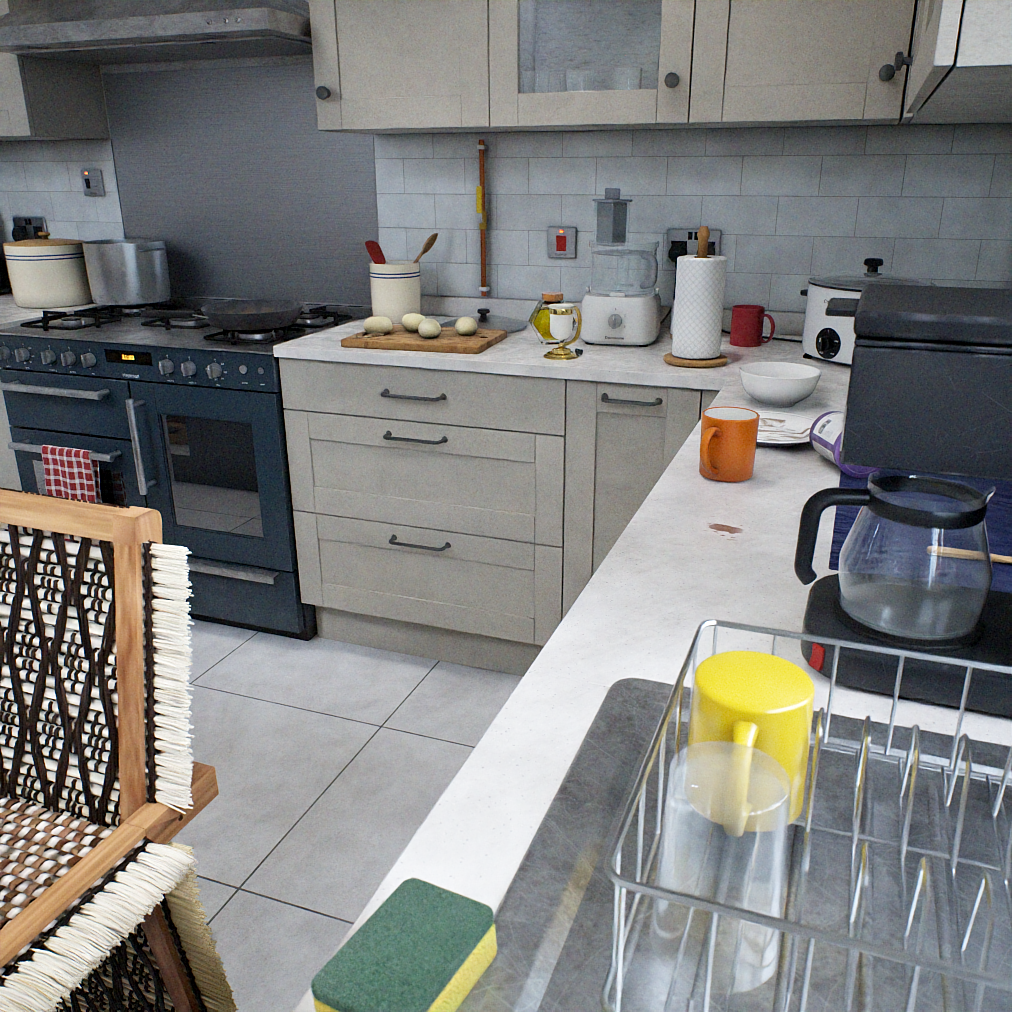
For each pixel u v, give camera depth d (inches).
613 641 35.68
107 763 36.35
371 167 110.15
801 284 97.35
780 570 41.82
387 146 108.45
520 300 108.47
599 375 83.31
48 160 126.23
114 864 33.10
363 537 99.58
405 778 84.91
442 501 94.85
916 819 26.16
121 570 34.21
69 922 30.66
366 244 108.20
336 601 103.85
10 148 127.83
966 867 24.37
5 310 118.94
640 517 48.18
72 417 107.73
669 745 29.55
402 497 96.43
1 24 99.33
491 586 96.17
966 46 35.21
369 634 107.34
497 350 91.68
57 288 119.83
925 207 90.95
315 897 71.15
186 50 102.13
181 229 122.47
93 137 119.23
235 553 105.78
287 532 102.05
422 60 91.23
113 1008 43.00
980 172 88.35
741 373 69.70
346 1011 18.81
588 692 32.24
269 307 106.30
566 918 22.66
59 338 104.26
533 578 94.05
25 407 109.87
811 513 32.89
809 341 85.56
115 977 41.34
